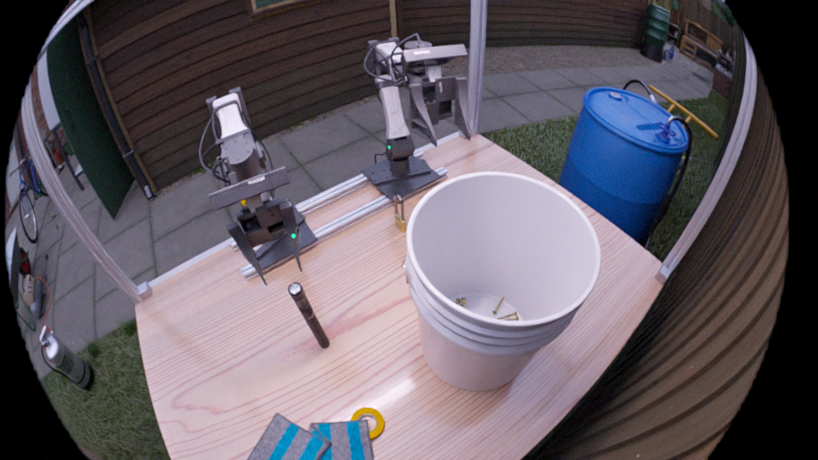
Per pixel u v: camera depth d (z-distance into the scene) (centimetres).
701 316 52.2
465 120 62.7
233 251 98.5
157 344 74.8
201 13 187.3
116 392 120.4
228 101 69.5
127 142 199.0
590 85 343.3
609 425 56.9
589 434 64.9
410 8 365.8
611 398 79.9
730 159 50.5
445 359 58.0
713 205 59.0
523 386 65.7
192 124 233.2
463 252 72.8
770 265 23.2
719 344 31.6
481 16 100.0
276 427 61.2
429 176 112.3
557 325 41.5
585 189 125.9
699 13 482.3
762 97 51.5
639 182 106.0
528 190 59.2
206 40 201.9
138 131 205.2
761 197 42.0
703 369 31.9
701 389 27.6
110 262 72.0
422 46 58.8
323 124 290.7
